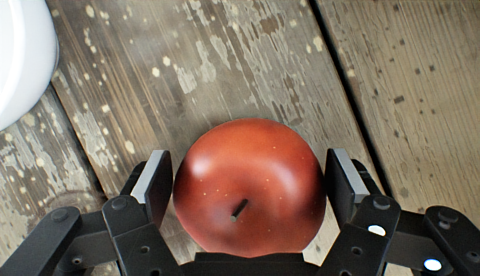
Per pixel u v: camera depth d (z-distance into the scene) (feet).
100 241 0.358
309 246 0.658
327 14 0.601
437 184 0.628
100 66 0.635
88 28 0.626
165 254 0.279
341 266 0.262
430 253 0.337
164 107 0.638
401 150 0.624
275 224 0.441
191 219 0.465
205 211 0.456
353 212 0.387
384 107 0.615
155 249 0.284
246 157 0.436
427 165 0.625
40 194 0.676
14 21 0.424
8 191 0.679
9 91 0.436
